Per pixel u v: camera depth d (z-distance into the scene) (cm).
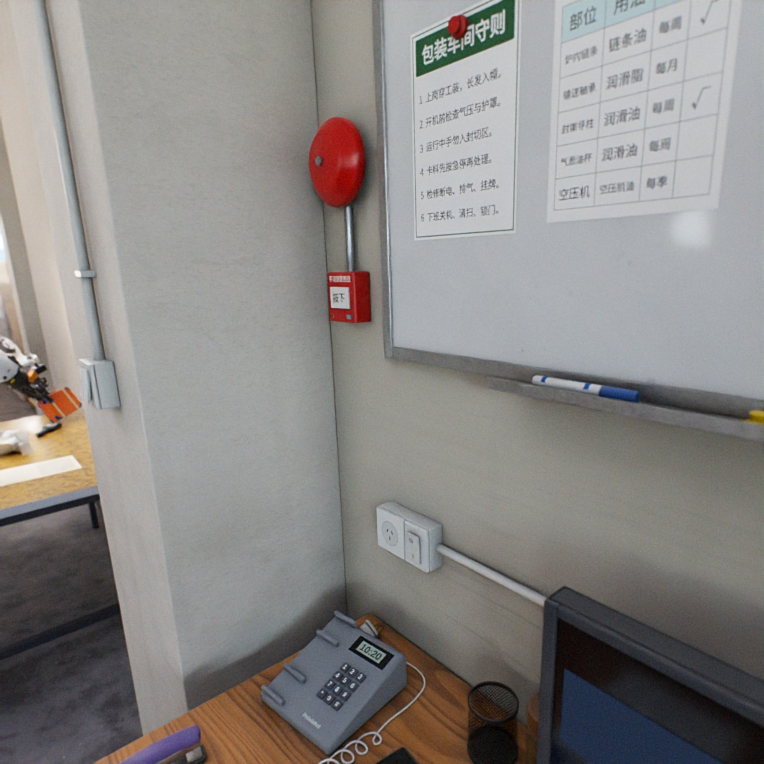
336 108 100.8
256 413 107.7
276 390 109.8
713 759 49.6
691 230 58.3
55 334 366.6
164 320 93.0
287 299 107.8
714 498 62.9
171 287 92.8
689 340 60.5
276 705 96.5
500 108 73.1
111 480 122.4
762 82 51.2
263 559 114.8
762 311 54.7
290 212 104.9
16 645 199.6
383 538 108.3
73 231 95.7
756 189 53.2
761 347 55.4
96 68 80.3
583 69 63.7
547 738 64.6
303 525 120.2
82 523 344.4
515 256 75.8
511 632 92.2
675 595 68.7
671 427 65.1
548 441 79.0
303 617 124.8
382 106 89.1
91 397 101.3
